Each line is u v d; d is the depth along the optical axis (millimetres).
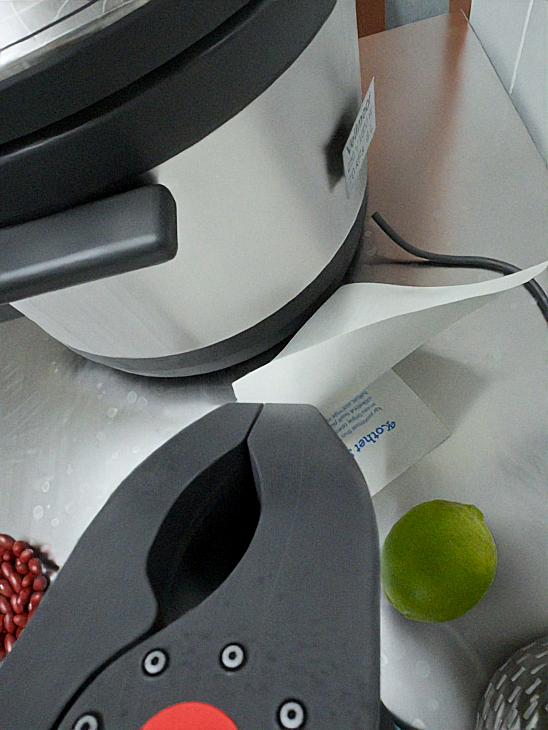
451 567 235
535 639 259
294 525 97
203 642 78
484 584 240
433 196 394
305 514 99
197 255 239
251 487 138
